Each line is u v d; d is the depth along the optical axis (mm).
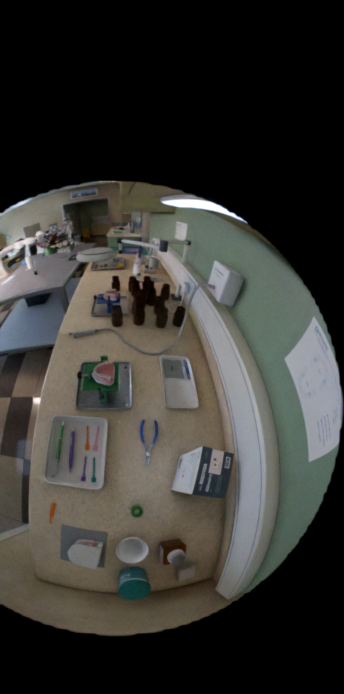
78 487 411
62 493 418
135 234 1796
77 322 670
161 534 363
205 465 294
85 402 517
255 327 278
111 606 199
